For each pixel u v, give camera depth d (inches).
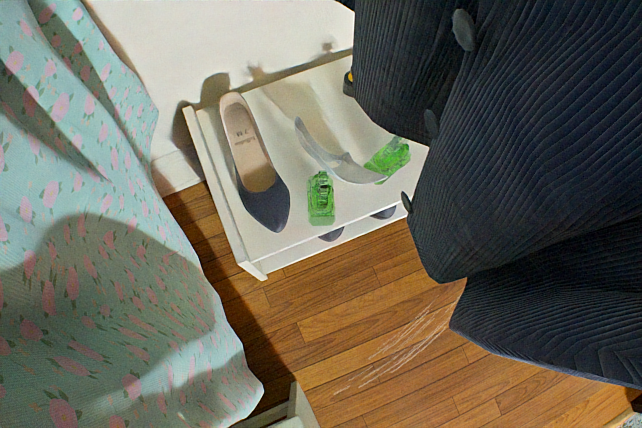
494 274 12.56
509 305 10.79
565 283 9.44
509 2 6.13
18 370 6.41
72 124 12.48
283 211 31.19
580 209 5.63
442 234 11.01
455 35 7.63
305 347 44.11
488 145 7.88
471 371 44.09
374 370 43.85
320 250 41.11
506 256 8.72
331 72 34.57
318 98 34.04
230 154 32.84
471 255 9.83
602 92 5.03
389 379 43.70
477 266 10.22
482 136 8.06
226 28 27.03
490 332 10.40
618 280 7.51
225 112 31.86
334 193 32.49
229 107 32.05
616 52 4.77
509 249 8.28
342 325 44.71
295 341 44.20
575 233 6.46
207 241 46.00
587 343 6.70
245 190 31.19
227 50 29.34
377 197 32.55
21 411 5.50
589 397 43.67
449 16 7.99
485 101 7.82
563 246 8.66
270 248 31.49
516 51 6.62
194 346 14.61
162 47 26.03
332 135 33.43
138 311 13.80
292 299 45.09
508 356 9.46
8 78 9.27
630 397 43.70
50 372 7.07
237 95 30.71
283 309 44.84
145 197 17.98
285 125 33.47
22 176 8.44
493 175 7.79
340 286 45.54
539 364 8.16
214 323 19.96
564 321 7.65
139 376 9.53
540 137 6.28
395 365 44.02
